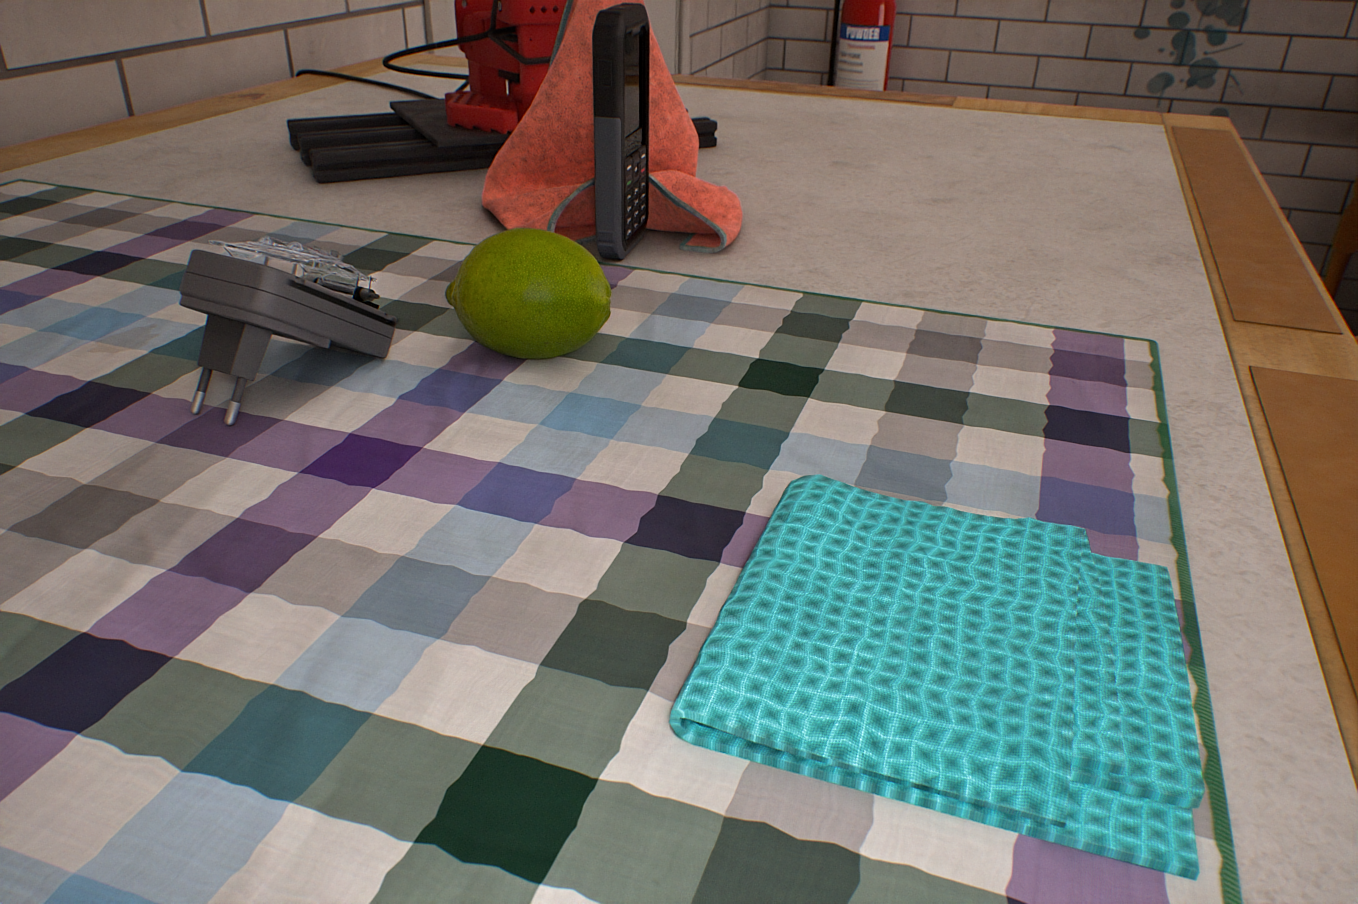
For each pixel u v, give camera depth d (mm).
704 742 258
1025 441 404
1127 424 419
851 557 312
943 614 289
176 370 445
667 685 278
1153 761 250
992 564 311
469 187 714
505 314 429
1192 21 2651
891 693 260
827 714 256
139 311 503
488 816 239
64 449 384
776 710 257
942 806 241
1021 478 379
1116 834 234
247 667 281
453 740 259
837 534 320
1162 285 567
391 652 288
